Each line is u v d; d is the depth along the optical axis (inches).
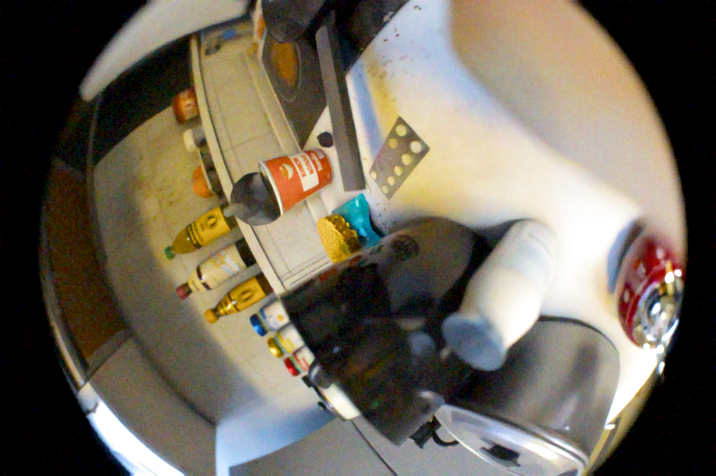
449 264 5.29
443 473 7.33
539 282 3.02
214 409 15.06
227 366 16.87
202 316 16.07
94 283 6.78
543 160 3.44
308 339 3.86
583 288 3.45
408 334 4.04
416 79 5.04
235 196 11.20
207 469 6.46
